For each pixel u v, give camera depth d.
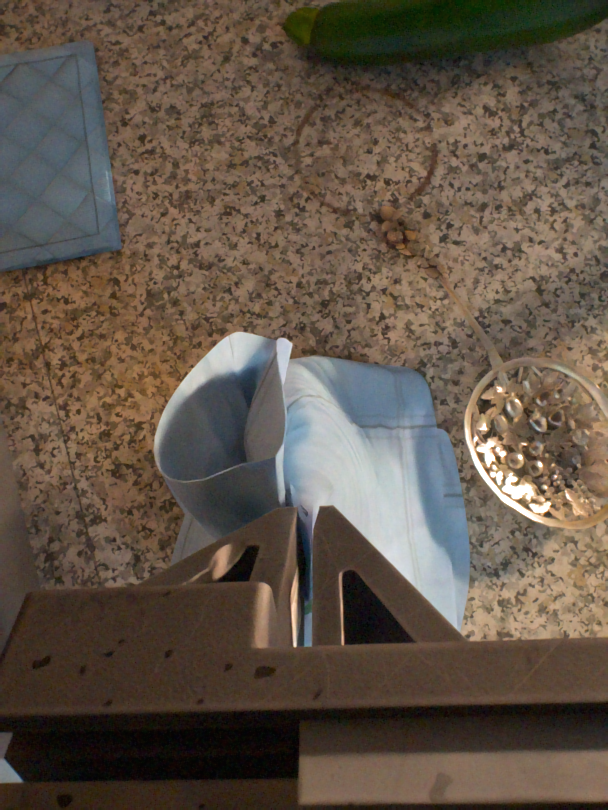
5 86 0.409
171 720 0.068
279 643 0.084
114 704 0.068
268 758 0.073
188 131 0.406
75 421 0.372
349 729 0.066
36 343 0.382
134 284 0.387
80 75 0.409
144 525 0.359
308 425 0.220
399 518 0.343
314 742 0.065
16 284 0.390
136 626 0.075
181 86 0.413
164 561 0.355
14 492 0.360
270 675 0.069
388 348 0.374
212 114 0.408
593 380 0.366
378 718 0.066
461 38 0.379
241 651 0.071
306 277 0.384
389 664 0.068
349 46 0.383
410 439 0.356
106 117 0.410
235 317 0.381
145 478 0.364
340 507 0.156
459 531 0.351
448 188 0.392
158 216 0.396
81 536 0.359
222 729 0.075
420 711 0.065
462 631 0.342
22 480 0.367
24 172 0.396
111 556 0.356
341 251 0.387
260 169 0.399
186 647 0.072
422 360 0.372
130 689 0.069
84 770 0.076
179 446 0.143
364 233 0.388
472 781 0.061
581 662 0.066
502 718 0.065
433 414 0.362
